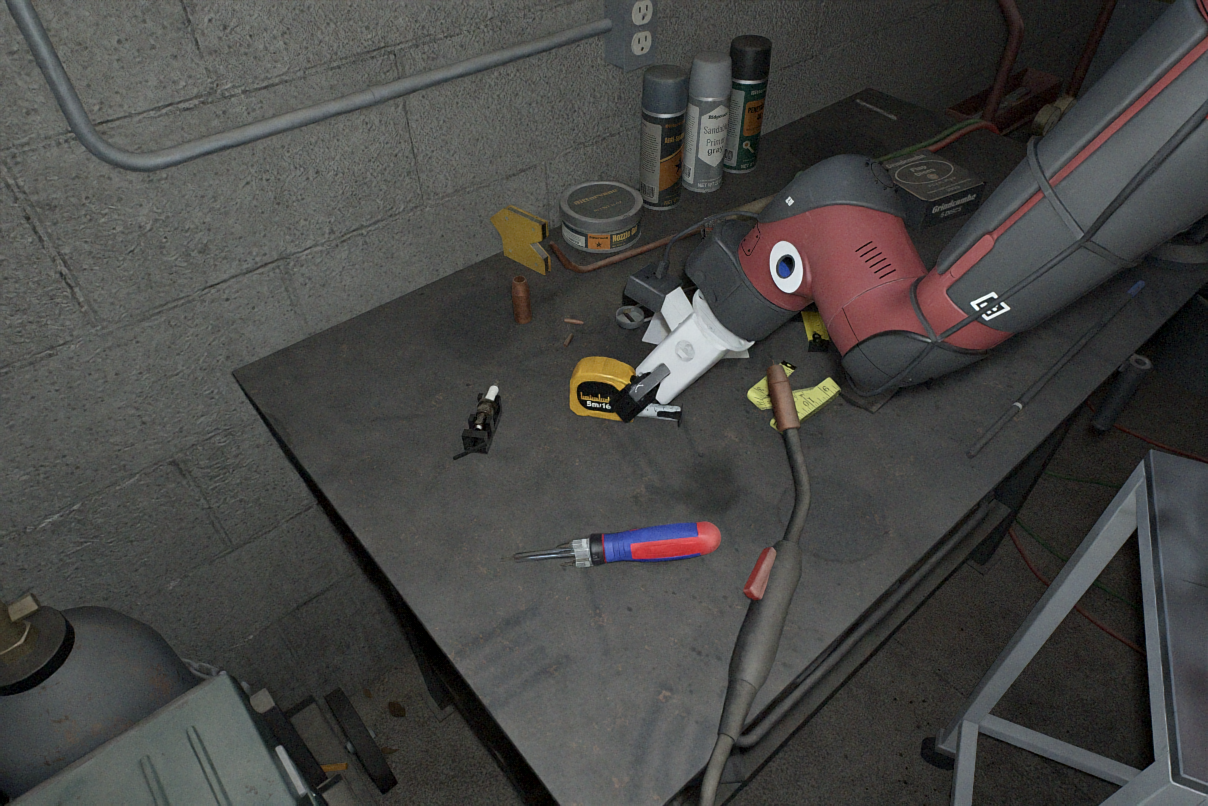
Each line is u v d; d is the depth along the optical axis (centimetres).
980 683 123.8
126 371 87.6
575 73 106.7
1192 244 107.3
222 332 92.7
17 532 89.5
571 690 64.4
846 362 58.6
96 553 97.6
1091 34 166.8
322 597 130.9
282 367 93.7
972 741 125.8
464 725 148.4
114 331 84.4
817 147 134.5
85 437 88.6
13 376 80.1
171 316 87.6
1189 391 213.7
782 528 76.1
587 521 76.9
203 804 57.1
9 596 93.0
